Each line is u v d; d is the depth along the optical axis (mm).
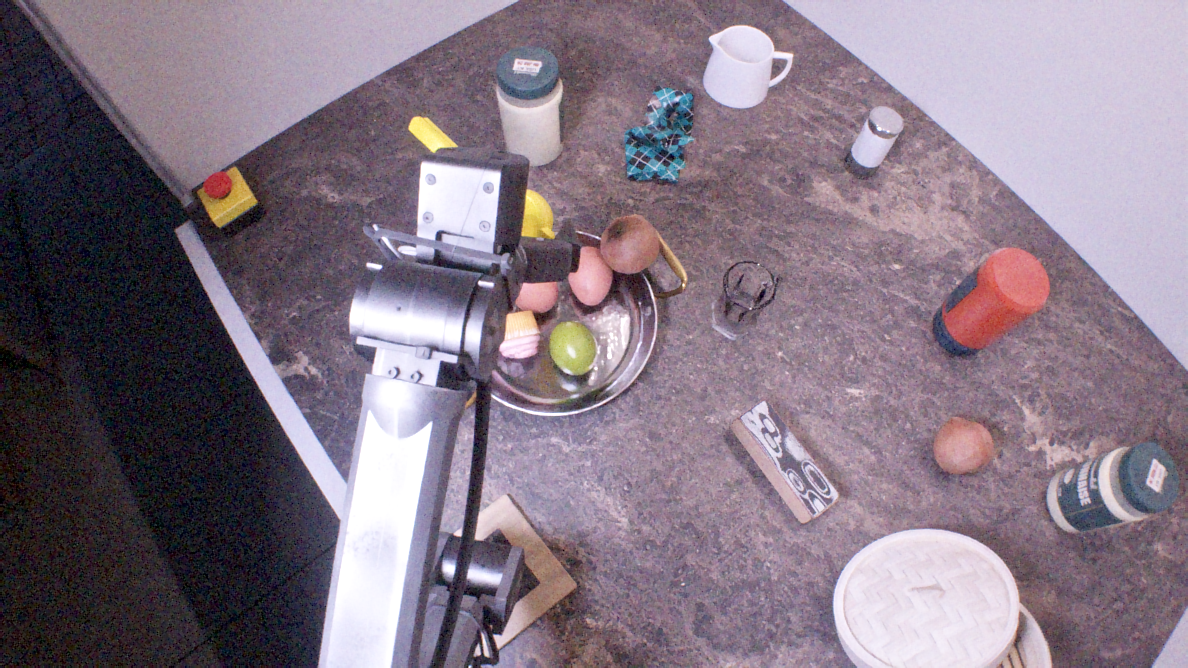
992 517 771
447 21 1047
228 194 868
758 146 995
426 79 1034
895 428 818
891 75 1053
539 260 493
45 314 1640
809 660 702
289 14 837
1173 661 660
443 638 352
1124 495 637
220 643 1327
